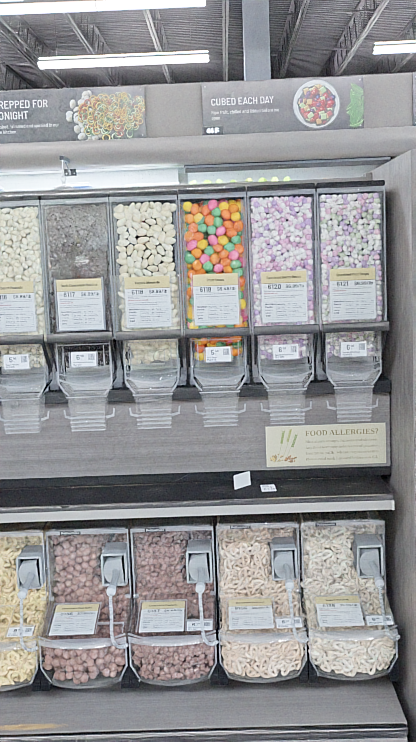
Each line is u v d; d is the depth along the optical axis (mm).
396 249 2112
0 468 2296
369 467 2283
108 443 2283
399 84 5376
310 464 2280
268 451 2278
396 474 2220
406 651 2183
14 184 5894
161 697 2218
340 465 2280
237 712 2133
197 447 2281
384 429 2266
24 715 2161
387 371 2291
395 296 2145
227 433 2275
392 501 2089
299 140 5155
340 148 5161
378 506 2095
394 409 2213
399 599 2248
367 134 5150
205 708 2157
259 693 2219
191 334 2087
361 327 2079
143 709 2164
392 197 2139
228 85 5383
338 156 5211
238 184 2416
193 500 2110
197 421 2273
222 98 5393
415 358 1968
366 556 2249
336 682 2259
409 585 2110
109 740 2055
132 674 2161
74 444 2285
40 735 2066
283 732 2048
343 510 2098
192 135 5431
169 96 5405
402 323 2072
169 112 5417
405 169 1977
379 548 2271
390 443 2287
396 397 2180
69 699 2228
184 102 5408
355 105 5386
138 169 5855
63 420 2278
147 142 5182
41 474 2296
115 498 2166
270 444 2275
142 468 2290
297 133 5177
